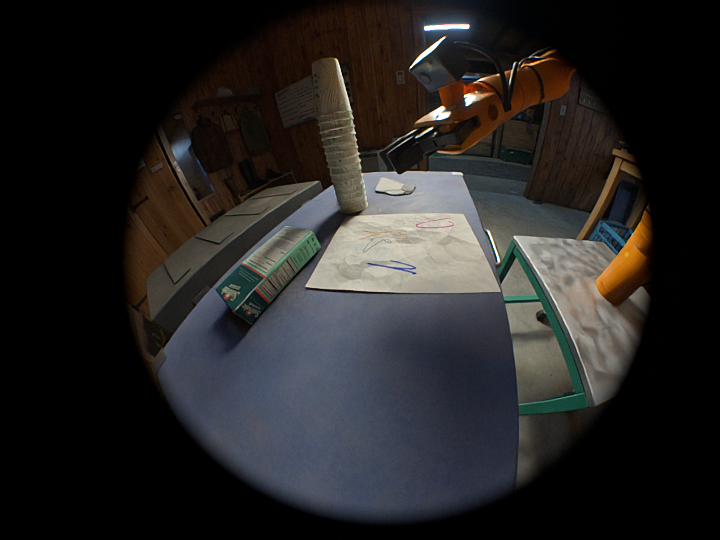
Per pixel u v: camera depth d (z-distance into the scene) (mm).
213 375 127
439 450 85
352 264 257
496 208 1637
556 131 1152
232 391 118
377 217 365
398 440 95
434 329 168
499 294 188
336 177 340
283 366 146
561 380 447
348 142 293
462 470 70
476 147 4145
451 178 558
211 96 1095
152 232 740
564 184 1474
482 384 119
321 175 2520
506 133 3609
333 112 245
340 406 118
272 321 189
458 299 192
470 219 329
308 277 246
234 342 164
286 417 107
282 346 163
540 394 441
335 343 166
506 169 3077
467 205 380
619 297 188
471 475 65
